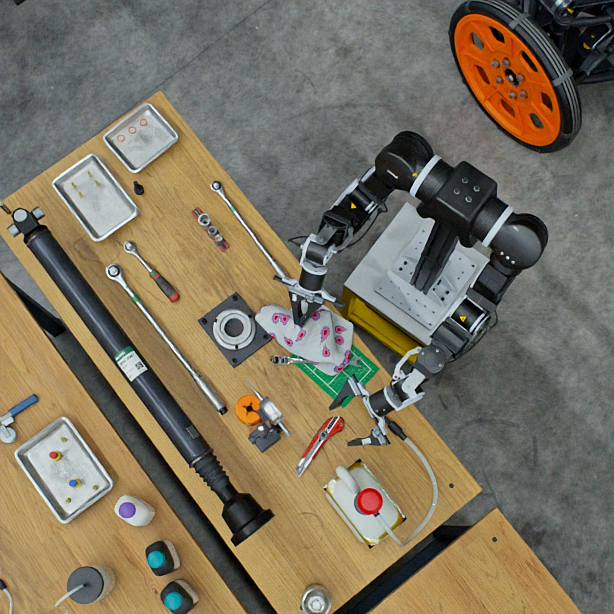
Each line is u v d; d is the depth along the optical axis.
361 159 3.282
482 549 2.143
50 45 3.400
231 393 2.235
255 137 3.306
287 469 2.191
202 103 3.339
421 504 2.168
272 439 2.153
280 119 3.321
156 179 2.367
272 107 3.333
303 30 3.404
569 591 2.929
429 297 2.658
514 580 2.126
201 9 3.429
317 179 3.266
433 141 3.295
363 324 3.001
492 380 3.090
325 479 2.184
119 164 2.378
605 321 3.134
